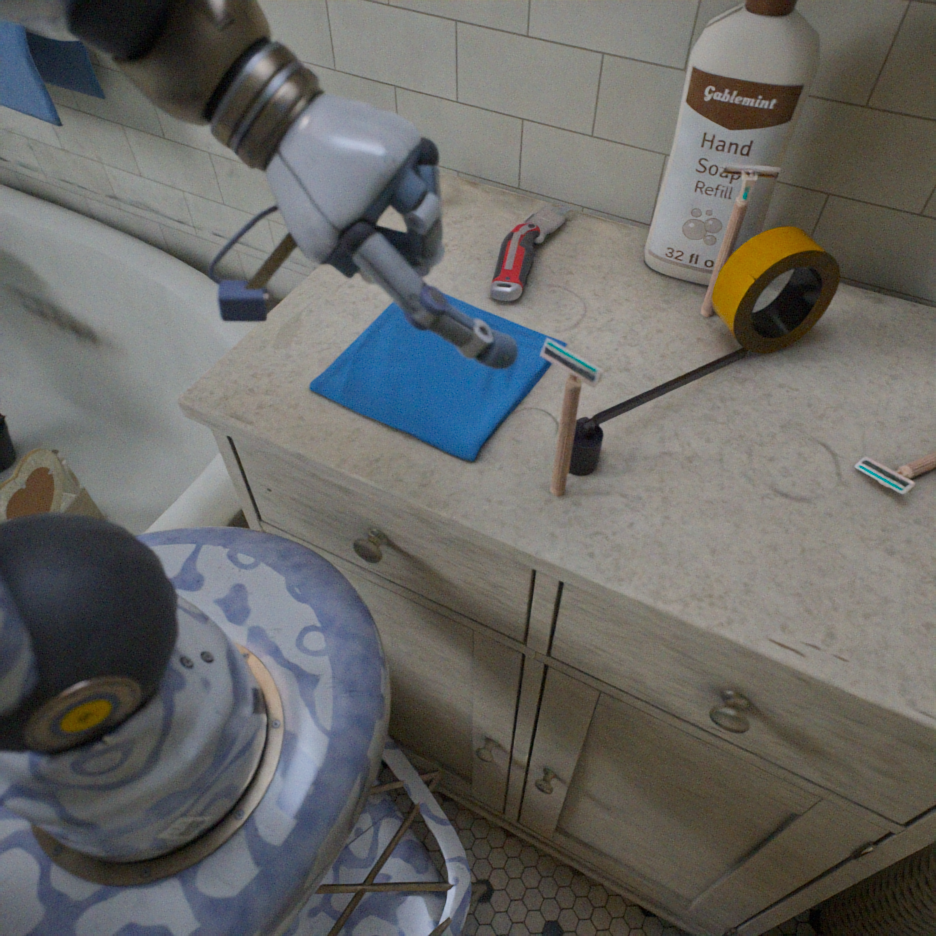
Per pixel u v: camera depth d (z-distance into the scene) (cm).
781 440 59.5
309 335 67.0
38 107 99.2
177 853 46.2
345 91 87.0
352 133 37.9
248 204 108.1
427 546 62.1
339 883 87.7
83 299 127.4
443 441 58.2
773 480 56.9
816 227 72.8
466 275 72.6
